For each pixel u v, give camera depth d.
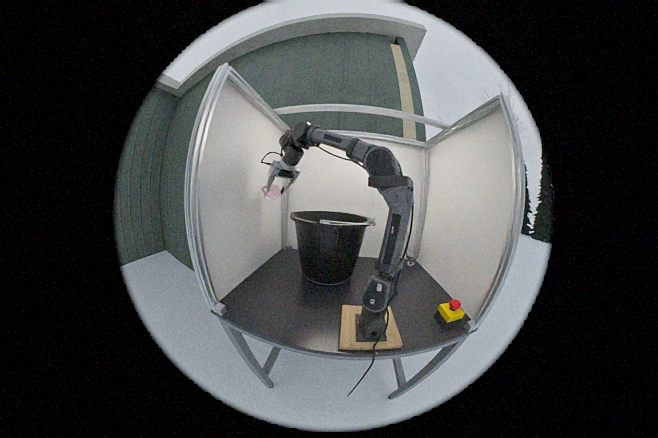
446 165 0.523
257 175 0.531
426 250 0.667
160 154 1.177
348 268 0.511
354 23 0.598
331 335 0.282
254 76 0.923
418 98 0.793
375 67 0.801
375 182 0.246
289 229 0.843
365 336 0.252
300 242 0.506
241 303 0.334
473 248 0.334
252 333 0.246
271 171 0.442
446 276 0.454
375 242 0.802
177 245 1.338
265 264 0.616
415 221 0.765
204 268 0.257
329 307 0.394
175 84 0.753
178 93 0.970
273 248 0.728
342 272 0.499
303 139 0.390
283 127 0.631
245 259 0.481
